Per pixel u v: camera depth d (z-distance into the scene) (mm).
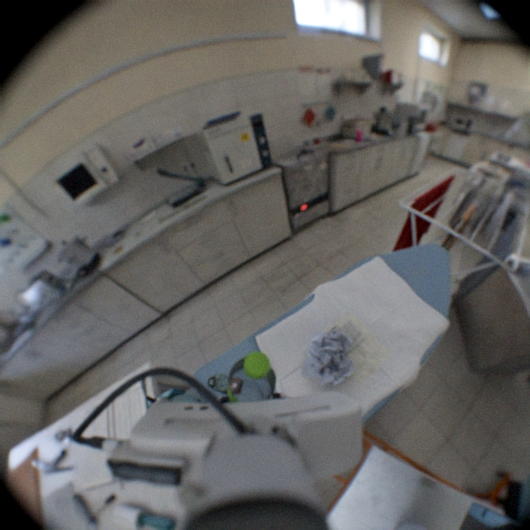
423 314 426
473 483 476
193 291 1720
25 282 924
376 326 441
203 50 769
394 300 470
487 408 700
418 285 485
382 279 526
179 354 1439
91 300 1069
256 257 2016
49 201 808
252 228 1637
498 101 1502
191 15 541
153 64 685
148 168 1192
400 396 944
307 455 90
